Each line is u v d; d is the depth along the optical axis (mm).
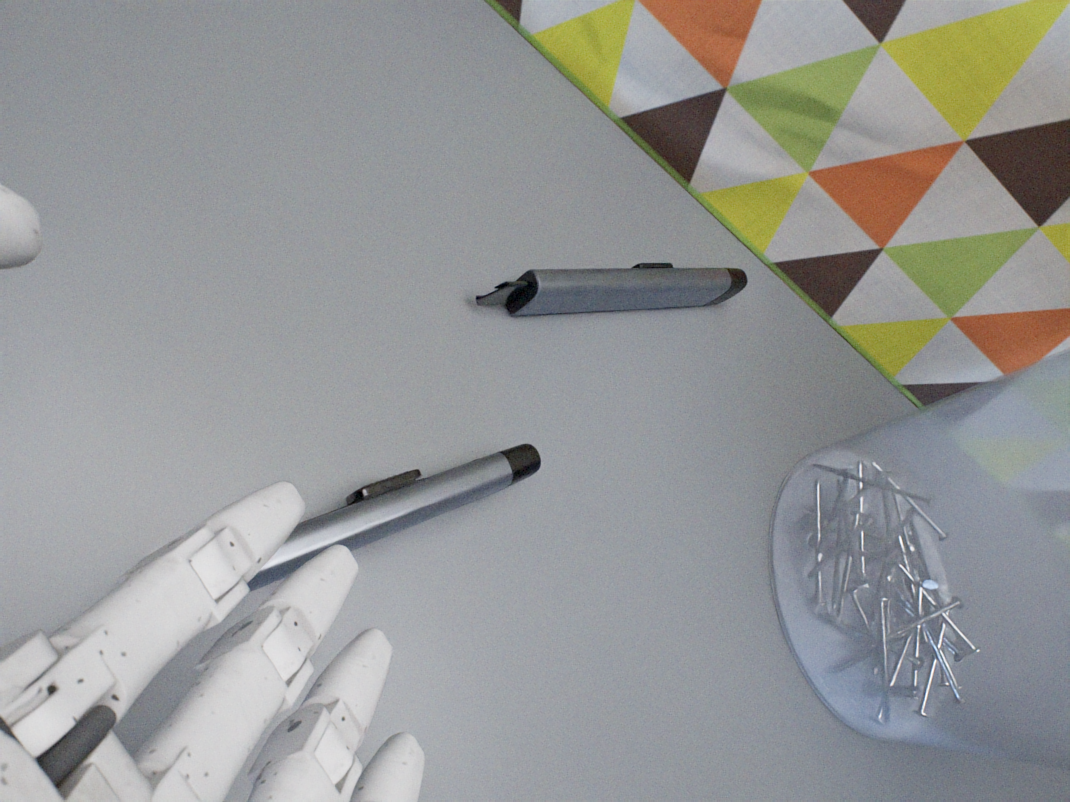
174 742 98
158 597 106
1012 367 449
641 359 371
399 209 318
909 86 345
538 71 396
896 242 412
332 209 300
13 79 247
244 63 298
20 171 240
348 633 251
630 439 350
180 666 221
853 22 333
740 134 396
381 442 280
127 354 240
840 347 475
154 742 99
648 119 410
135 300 247
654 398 367
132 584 106
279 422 261
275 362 267
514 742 271
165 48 281
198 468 241
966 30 319
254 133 291
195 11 293
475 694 269
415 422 290
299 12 321
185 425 243
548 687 286
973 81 334
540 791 271
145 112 269
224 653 122
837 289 452
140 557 224
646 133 417
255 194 283
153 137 268
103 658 90
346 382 279
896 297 441
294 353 272
